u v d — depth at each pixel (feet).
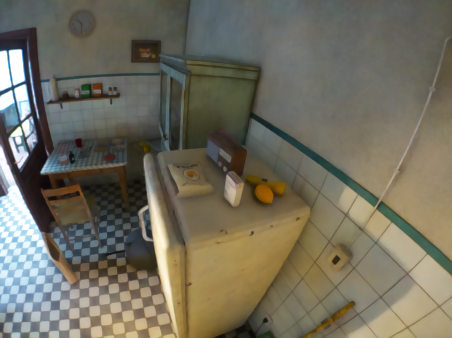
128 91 7.746
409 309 1.374
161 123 6.267
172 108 4.914
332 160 2.375
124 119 8.281
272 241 2.398
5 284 3.989
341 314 2.085
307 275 2.859
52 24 5.068
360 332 1.890
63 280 4.934
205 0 5.358
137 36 6.757
